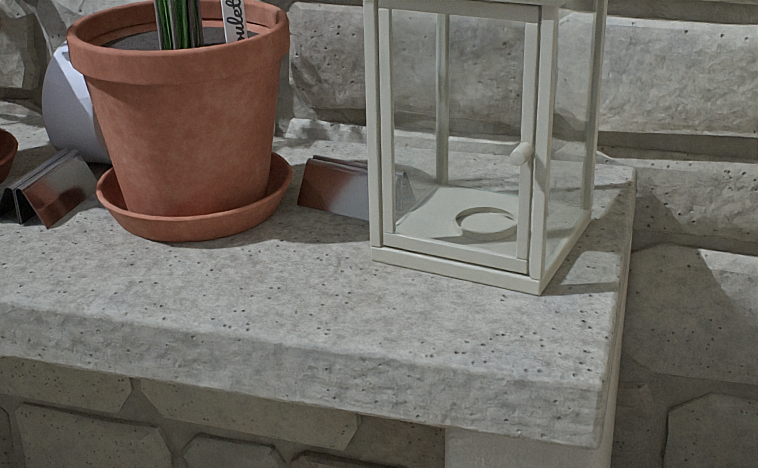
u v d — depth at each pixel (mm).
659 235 892
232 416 1102
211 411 1108
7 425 1232
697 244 886
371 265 700
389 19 627
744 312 885
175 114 690
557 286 667
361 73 892
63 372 1153
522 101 608
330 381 621
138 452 1169
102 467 1195
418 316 637
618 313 669
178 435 1161
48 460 1218
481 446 640
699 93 812
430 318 635
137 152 713
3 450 1247
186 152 707
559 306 644
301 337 619
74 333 665
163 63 664
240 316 643
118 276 695
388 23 628
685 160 849
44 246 739
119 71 672
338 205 776
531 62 595
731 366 913
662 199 865
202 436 1143
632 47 812
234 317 642
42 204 769
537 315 635
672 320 909
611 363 622
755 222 849
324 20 883
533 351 598
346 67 893
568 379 574
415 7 615
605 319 629
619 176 830
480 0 596
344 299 659
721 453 951
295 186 827
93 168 873
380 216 690
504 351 599
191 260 714
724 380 926
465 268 672
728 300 883
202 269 701
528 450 630
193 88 681
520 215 639
